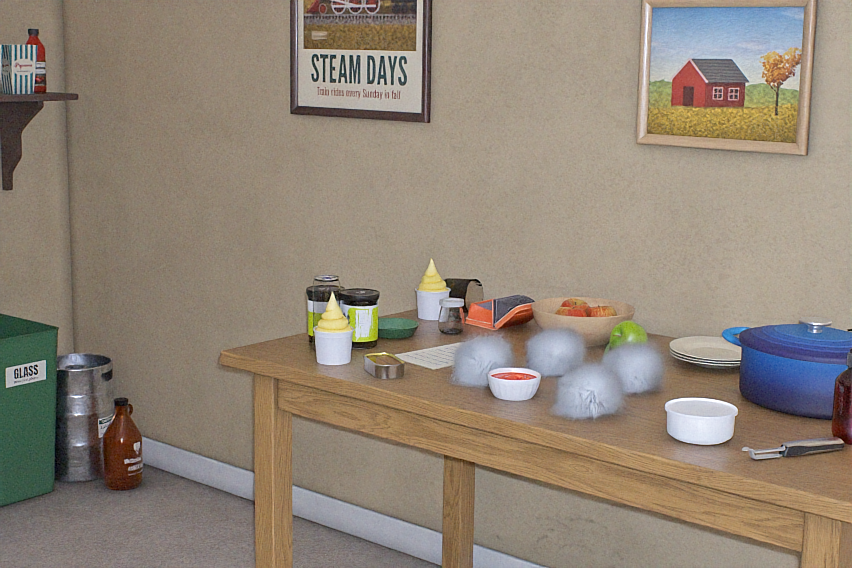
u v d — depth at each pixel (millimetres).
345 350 2693
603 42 3067
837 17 2698
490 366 2531
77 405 4187
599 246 3145
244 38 3857
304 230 3795
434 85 3413
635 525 3179
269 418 2801
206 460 4199
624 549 3209
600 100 3092
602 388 2324
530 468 2378
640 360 2495
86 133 4417
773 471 2057
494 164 3319
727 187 2907
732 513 2121
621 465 2173
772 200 2842
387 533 3712
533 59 3201
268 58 3802
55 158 4472
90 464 4237
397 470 3675
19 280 4427
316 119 3707
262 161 3873
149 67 4158
